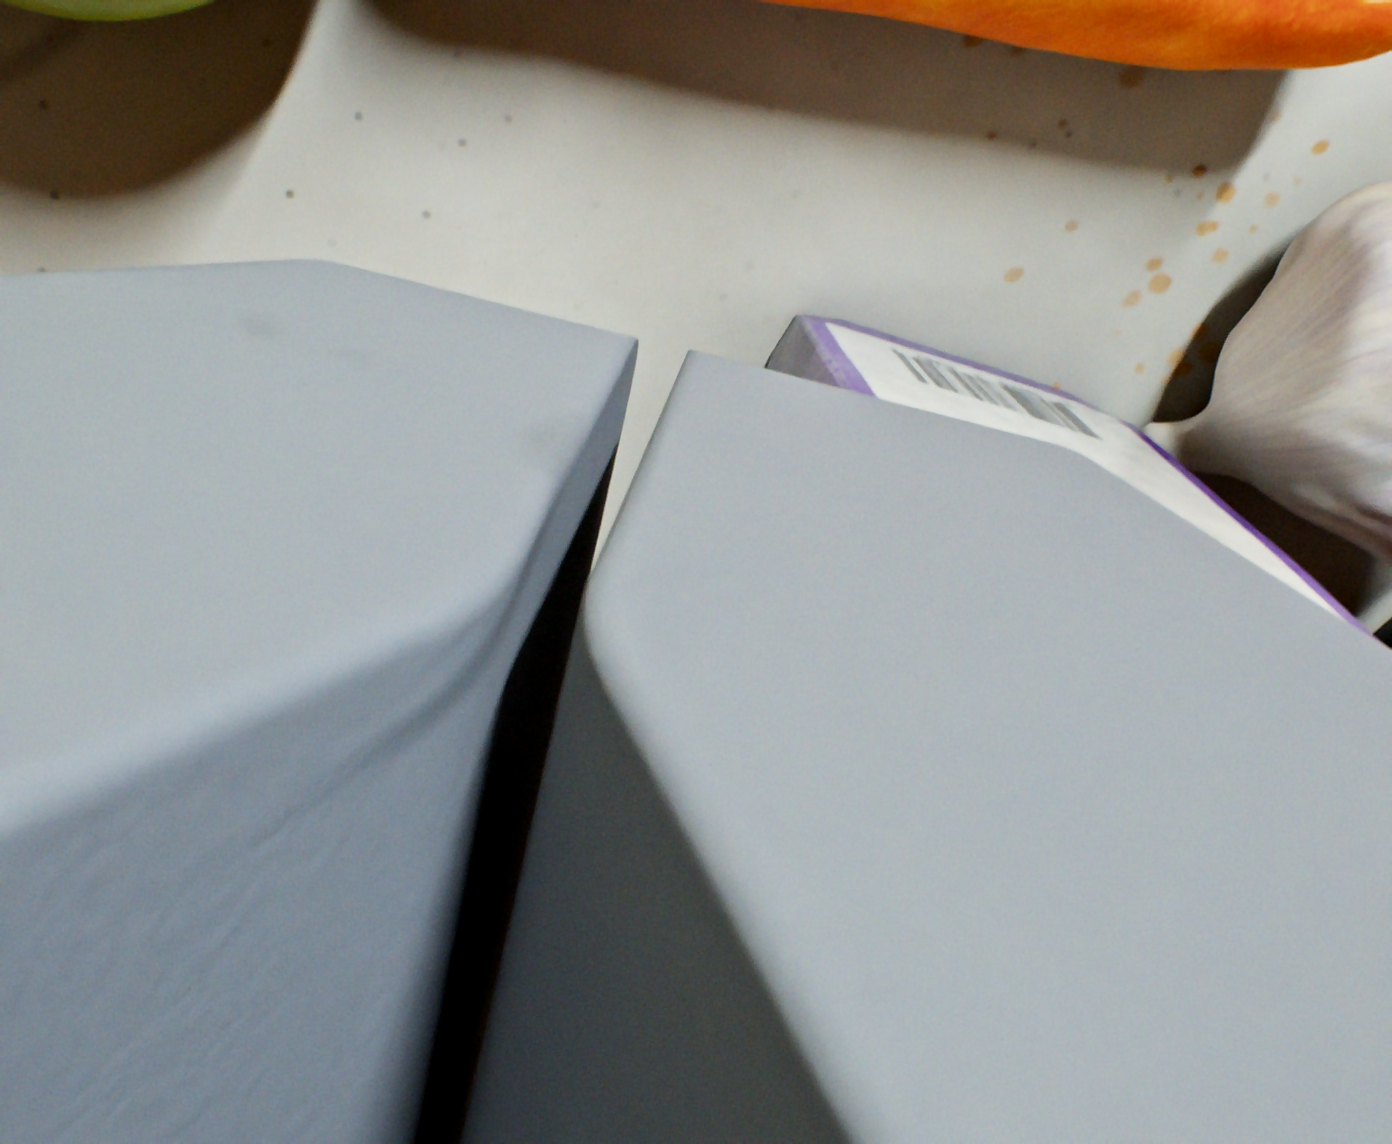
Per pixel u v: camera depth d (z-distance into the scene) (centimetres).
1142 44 20.6
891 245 24.7
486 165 23.5
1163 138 24.5
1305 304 22.6
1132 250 25.2
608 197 23.9
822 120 23.7
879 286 25.0
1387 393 21.3
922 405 20.8
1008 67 23.7
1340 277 22.0
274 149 23.0
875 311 25.2
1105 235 25.1
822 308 25.1
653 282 24.6
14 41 22.0
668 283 24.6
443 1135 5.7
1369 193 23.3
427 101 23.0
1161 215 25.0
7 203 23.0
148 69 22.4
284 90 22.7
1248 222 25.2
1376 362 21.2
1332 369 21.7
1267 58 20.6
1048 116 24.1
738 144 23.8
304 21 22.3
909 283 25.0
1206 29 19.9
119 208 23.2
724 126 23.6
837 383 20.9
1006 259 25.1
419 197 23.6
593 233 24.1
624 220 24.1
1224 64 21.0
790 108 23.6
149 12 17.7
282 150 23.1
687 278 24.6
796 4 20.5
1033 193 24.6
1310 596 18.5
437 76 22.8
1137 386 26.3
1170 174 24.7
